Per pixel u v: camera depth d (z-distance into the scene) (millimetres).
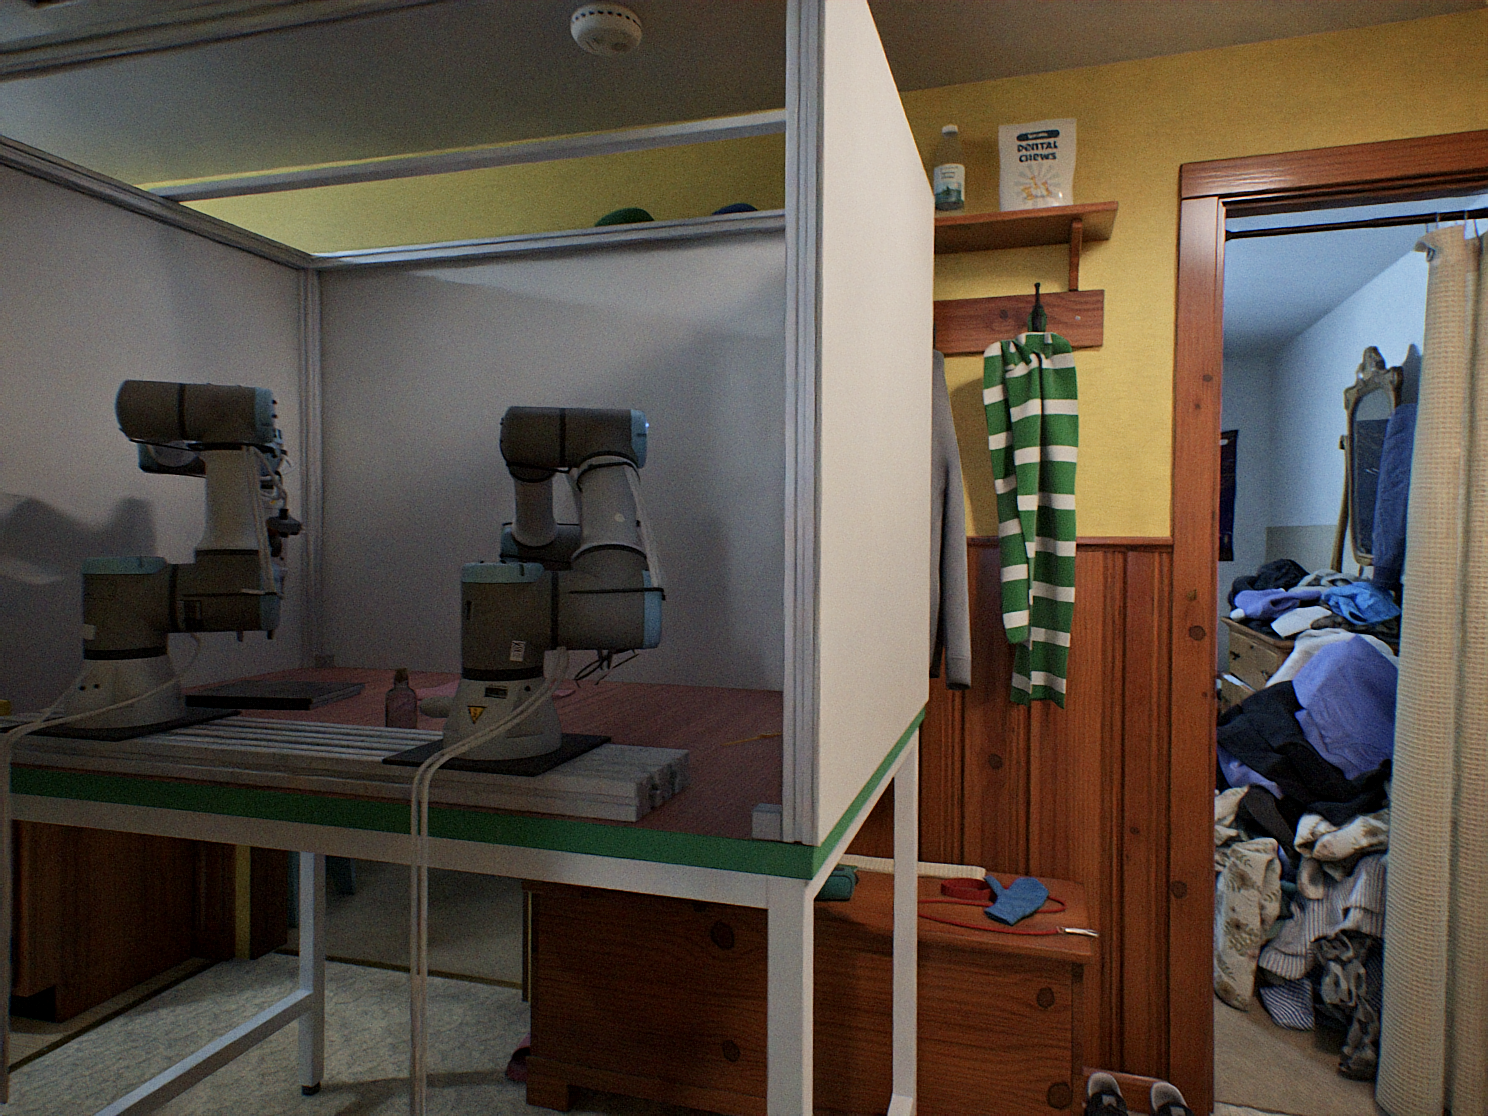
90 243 1616
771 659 1783
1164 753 1998
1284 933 2504
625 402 1861
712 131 1403
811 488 893
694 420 1819
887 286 1225
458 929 2906
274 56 2009
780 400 1768
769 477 1777
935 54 1974
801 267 898
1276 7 1812
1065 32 1892
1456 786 1988
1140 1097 2014
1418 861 1922
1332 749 2632
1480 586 1866
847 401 997
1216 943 2544
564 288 1895
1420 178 1862
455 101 2201
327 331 2065
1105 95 2019
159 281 1737
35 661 1537
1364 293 3811
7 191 1493
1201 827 1978
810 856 900
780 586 1775
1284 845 2602
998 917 1809
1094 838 2040
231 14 1085
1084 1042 2055
